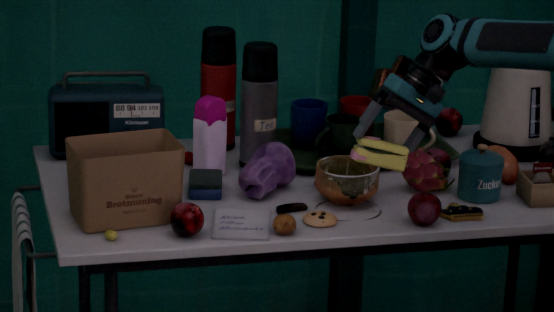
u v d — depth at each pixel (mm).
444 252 3634
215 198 2841
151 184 2674
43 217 3365
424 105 2598
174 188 2694
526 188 2872
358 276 3499
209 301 3520
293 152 3116
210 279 3498
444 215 2789
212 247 2633
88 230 2661
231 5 3266
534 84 3079
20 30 3203
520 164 3097
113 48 3289
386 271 3622
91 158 2748
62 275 3436
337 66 3417
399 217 2791
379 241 2709
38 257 2661
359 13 3273
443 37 2549
